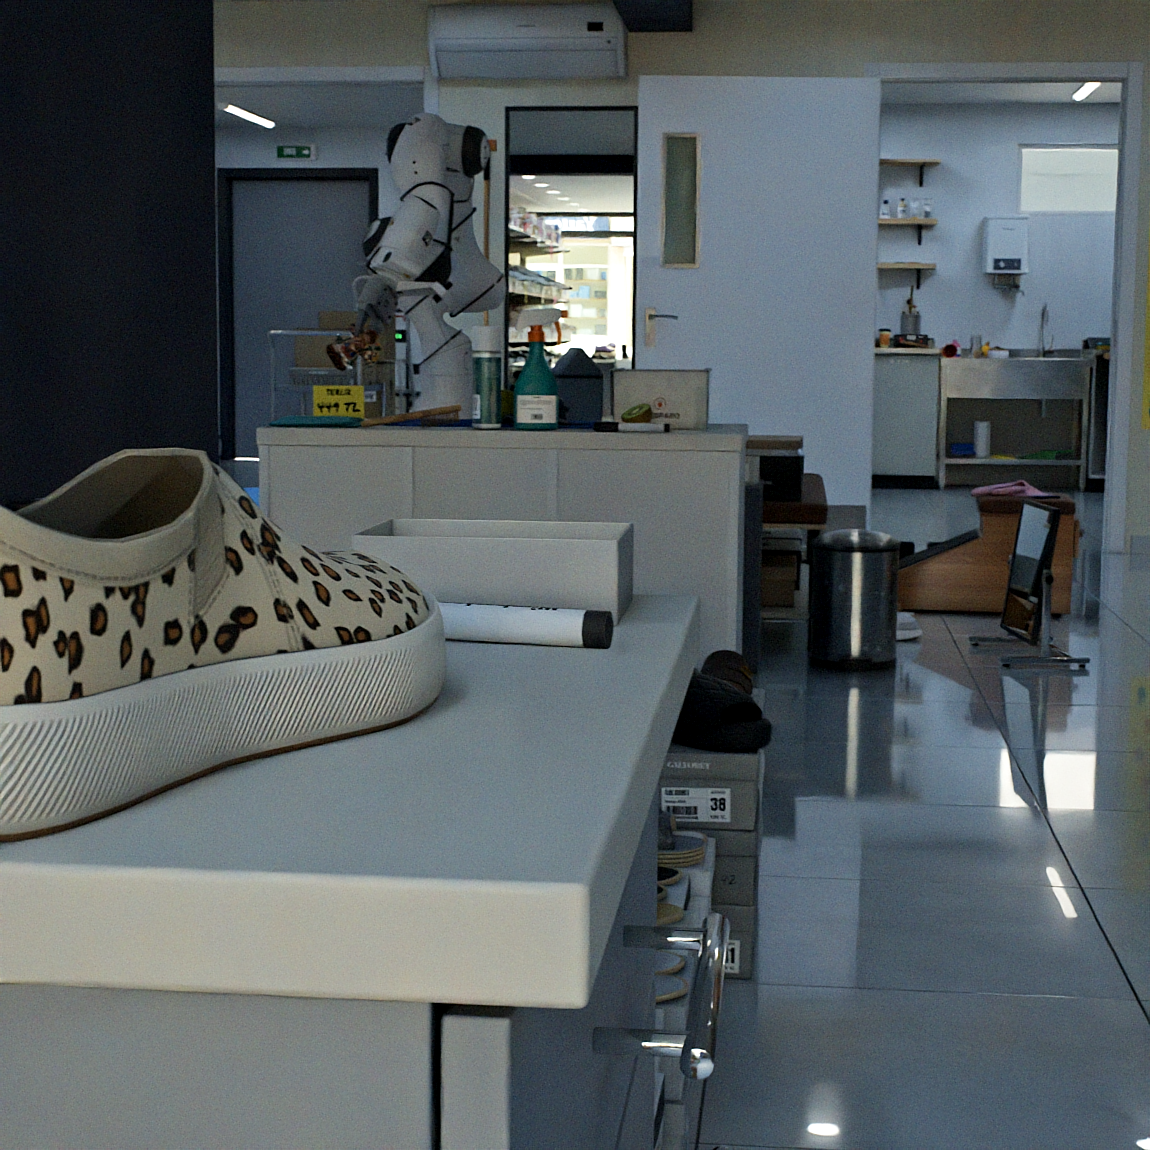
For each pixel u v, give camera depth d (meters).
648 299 8.882
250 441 15.118
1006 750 4.647
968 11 8.807
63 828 0.543
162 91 1.702
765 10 8.900
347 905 0.502
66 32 1.478
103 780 0.554
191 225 1.791
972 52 8.825
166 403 1.731
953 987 2.944
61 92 1.470
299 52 9.147
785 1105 2.486
